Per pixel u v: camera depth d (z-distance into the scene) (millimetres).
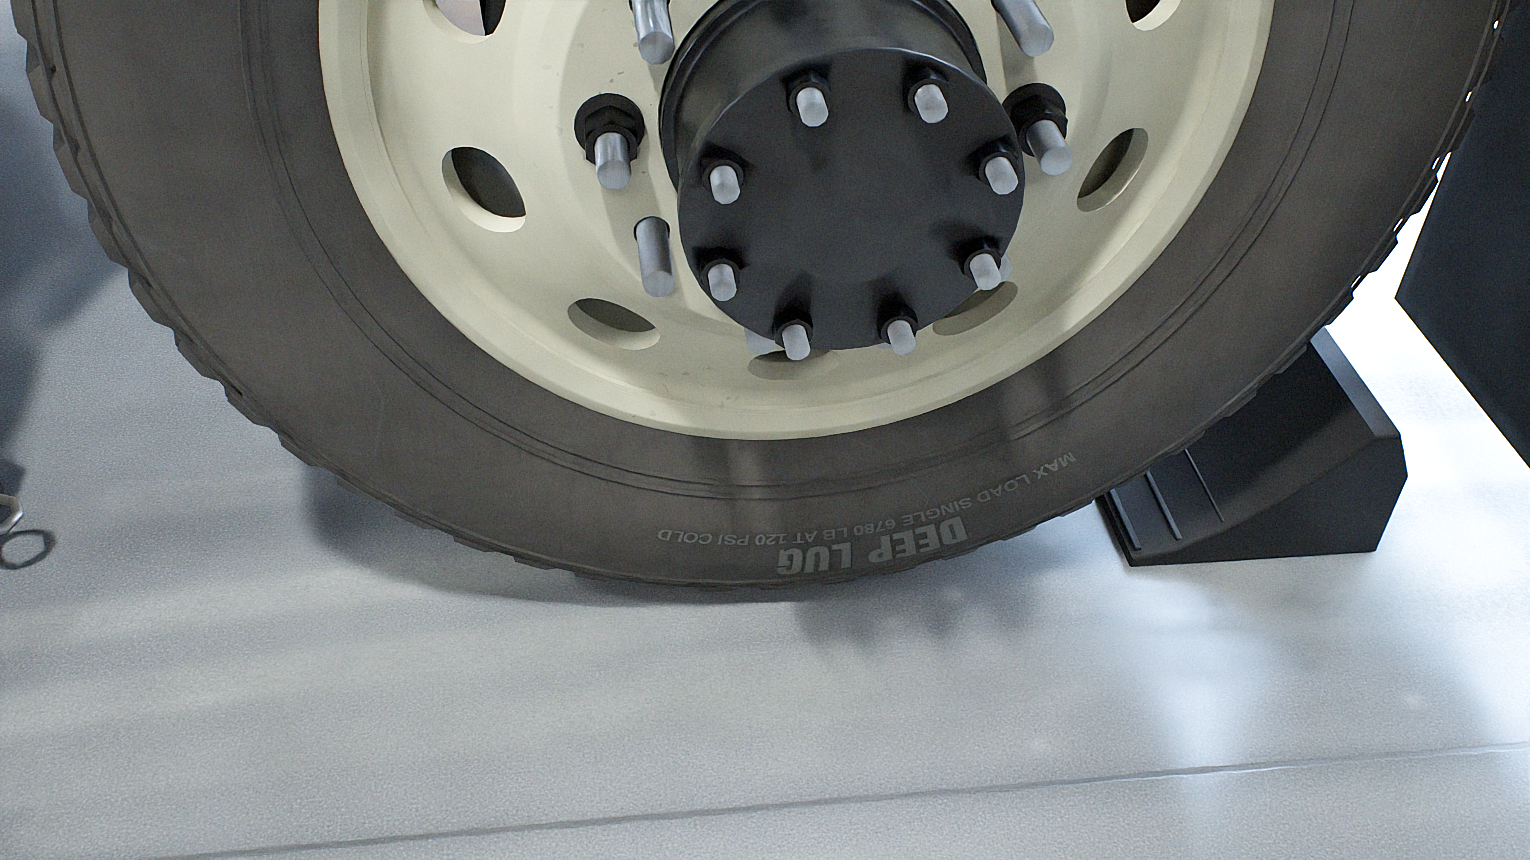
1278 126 1081
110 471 1458
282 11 930
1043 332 1197
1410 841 1186
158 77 935
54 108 959
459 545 1398
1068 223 1112
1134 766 1231
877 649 1319
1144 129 1080
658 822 1170
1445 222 1471
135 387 1559
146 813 1159
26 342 1610
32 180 1864
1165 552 1404
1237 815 1198
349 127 999
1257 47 1049
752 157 859
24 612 1313
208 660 1279
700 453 1222
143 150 967
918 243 901
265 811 1164
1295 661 1328
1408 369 1675
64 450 1479
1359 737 1265
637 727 1241
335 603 1335
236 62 939
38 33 926
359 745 1216
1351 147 1083
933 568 1400
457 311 1106
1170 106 1082
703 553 1272
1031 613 1360
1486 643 1355
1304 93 1062
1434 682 1316
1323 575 1414
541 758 1213
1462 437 1584
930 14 921
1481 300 1420
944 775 1216
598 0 909
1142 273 1169
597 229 1014
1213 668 1318
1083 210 1113
